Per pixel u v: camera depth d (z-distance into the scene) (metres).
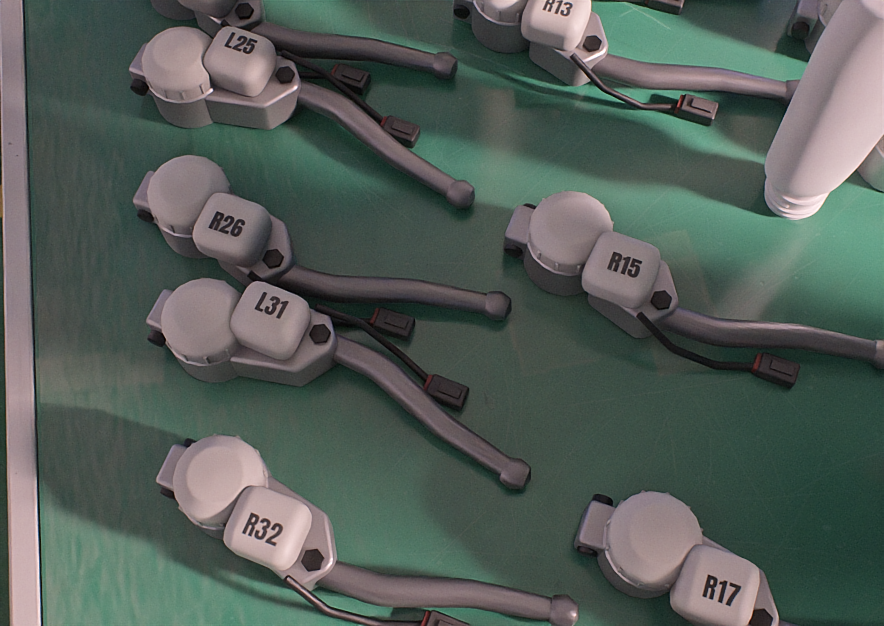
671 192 0.437
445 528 0.386
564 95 0.457
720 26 0.469
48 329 0.420
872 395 0.402
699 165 0.442
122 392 0.409
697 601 0.341
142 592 0.379
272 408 0.405
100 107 0.459
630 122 0.451
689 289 0.420
